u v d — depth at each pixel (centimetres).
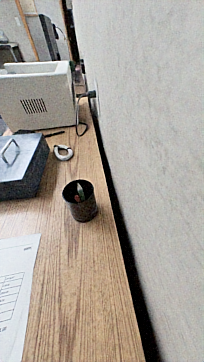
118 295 27.0
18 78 61.4
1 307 27.2
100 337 23.8
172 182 11.0
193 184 8.6
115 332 24.0
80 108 98.2
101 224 37.0
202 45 6.9
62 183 48.5
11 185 40.0
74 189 37.6
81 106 100.9
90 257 31.7
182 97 8.5
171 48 9.0
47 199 44.0
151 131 13.3
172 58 9.0
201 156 7.7
